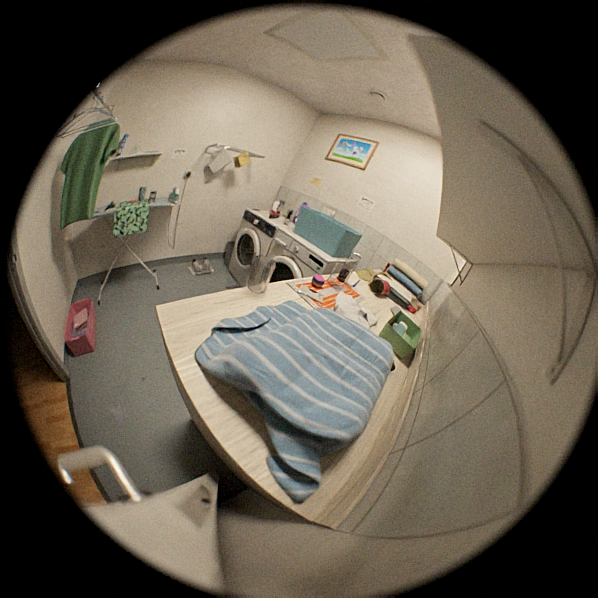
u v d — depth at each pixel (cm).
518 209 5.9
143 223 89.0
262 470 18.8
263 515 19.1
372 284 100.2
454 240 49.8
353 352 36.0
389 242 151.0
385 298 102.3
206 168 127.6
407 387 42.6
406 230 137.8
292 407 23.1
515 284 15.4
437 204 110.6
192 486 8.5
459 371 23.6
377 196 145.1
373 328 67.8
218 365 26.5
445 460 9.6
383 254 157.7
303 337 33.3
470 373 19.3
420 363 50.6
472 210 19.0
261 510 22.5
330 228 130.1
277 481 17.5
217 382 28.4
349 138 136.6
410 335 75.3
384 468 18.5
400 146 108.6
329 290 75.9
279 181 207.1
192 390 24.6
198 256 201.2
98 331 67.8
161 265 163.8
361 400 26.3
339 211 174.3
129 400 58.4
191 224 164.5
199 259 205.3
